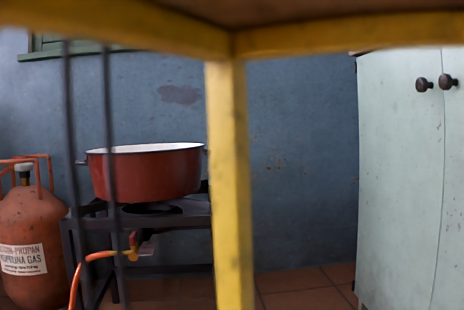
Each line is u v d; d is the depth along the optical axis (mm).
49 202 1182
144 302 1271
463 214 588
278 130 1458
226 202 304
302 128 1466
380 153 929
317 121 1468
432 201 693
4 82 1350
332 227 1520
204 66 1411
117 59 1382
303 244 1517
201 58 279
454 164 615
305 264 1528
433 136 682
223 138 298
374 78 931
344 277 1399
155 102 1411
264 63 1428
